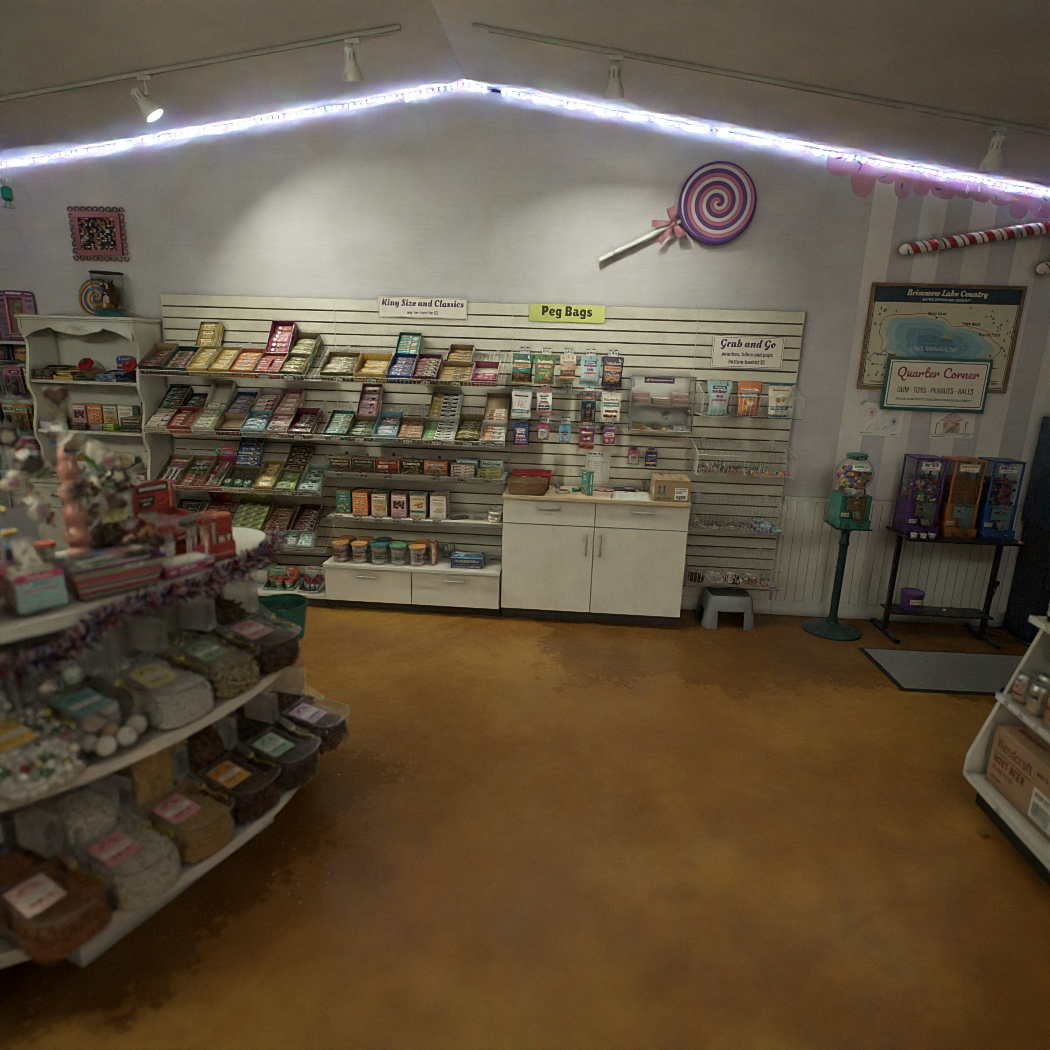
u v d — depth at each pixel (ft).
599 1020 6.270
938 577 15.881
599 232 14.627
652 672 13.186
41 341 15.578
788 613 16.346
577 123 14.146
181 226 15.242
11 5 9.572
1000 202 13.921
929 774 10.194
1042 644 9.020
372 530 16.593
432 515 15.440
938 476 14.931
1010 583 15.792
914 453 15.260
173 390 15.927
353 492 15.452
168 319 15.709
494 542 16.436
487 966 6.782
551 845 8.474
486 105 14.191
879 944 7.186
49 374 15.305
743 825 8.950
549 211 14.599
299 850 8.254
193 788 7.597
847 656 14.183
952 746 10.962
